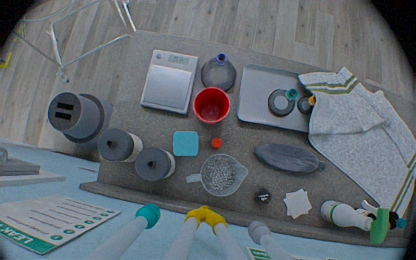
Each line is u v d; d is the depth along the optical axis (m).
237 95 0.674
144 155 0.511
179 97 0.643
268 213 0.649
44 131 1.586
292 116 0.666
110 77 1.614
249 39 1.634
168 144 0.664
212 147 0.663
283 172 0.658
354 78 0.667
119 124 0.668
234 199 0.652
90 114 1.278
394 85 1.613
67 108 1.389
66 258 0.219
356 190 0.653
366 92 0.661
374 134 0.661
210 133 0.666
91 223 0.332
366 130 0.649
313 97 0.612
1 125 1.591
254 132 0.666
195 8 1.653
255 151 0.639
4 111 1.600
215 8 1.653
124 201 0.553
